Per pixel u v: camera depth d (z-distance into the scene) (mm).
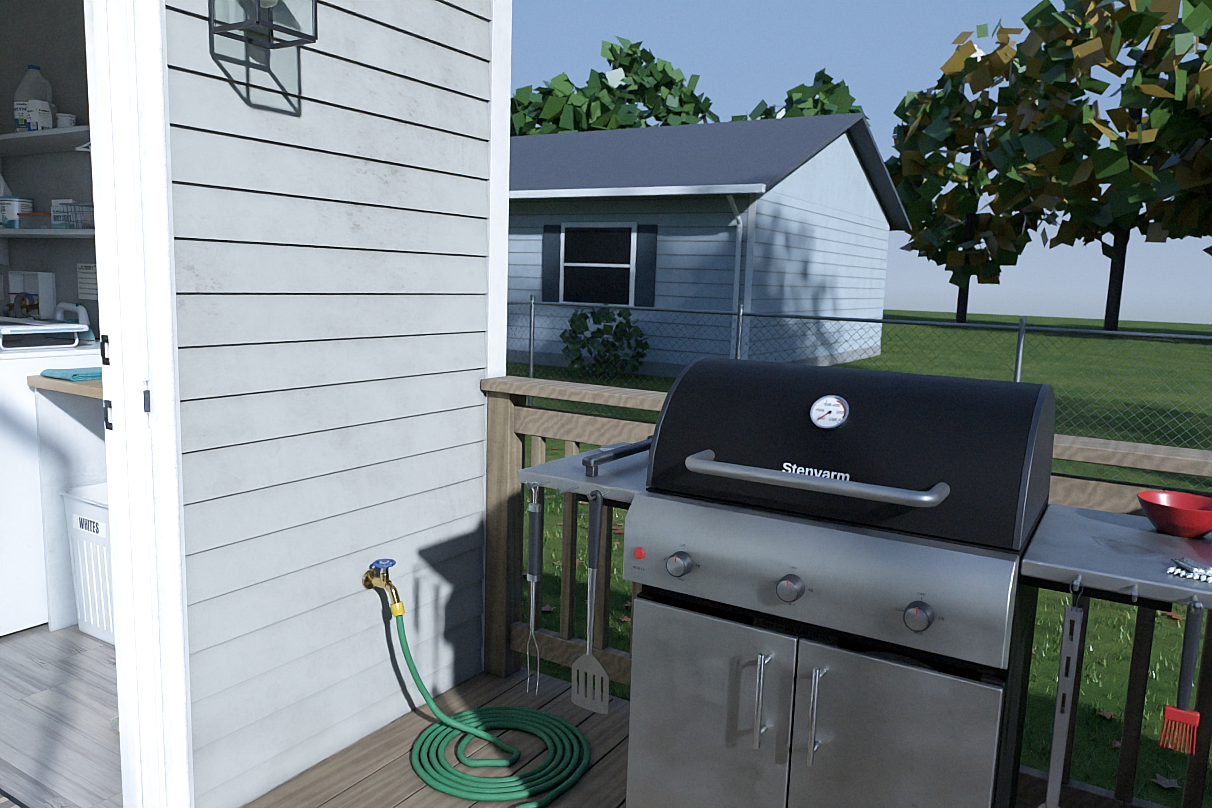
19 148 3663
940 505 1375
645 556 1573
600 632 2650
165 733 1895
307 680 2259
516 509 2794
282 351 2095
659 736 1648
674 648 1611
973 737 1348
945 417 1431
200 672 1992
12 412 2938
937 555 1332
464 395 2671
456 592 2744
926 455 1404
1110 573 1259
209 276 1908
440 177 2493
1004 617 1266
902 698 1400
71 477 3078
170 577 1839
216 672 2026
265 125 1987
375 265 2316
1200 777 1871
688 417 1630
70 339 3427
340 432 2275
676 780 1639
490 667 2861
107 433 1903
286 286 2078
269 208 2023
